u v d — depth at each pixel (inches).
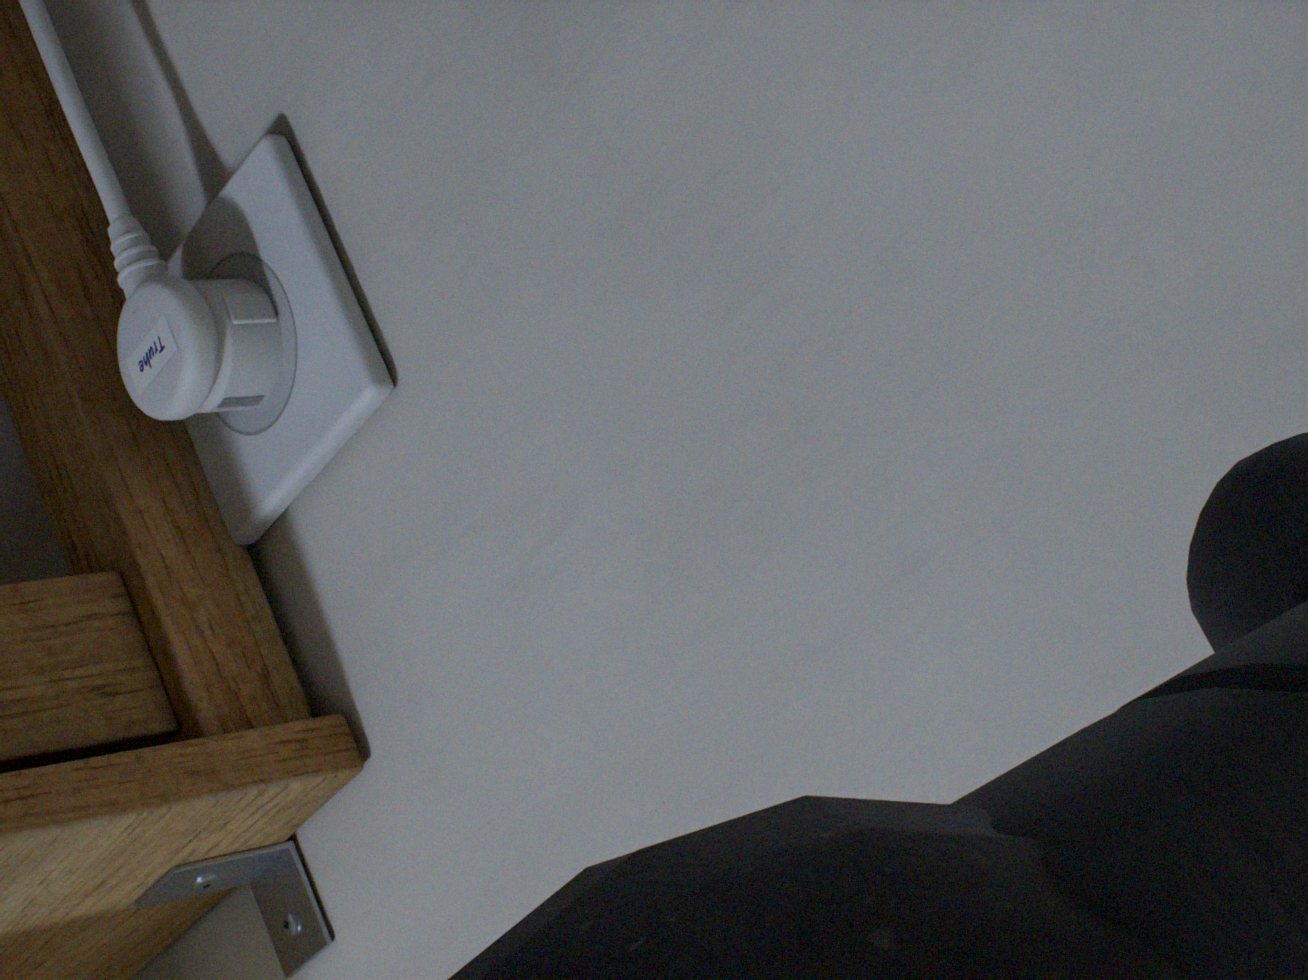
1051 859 2.81
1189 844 2.79
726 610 22.90
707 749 23.23
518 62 24.37
